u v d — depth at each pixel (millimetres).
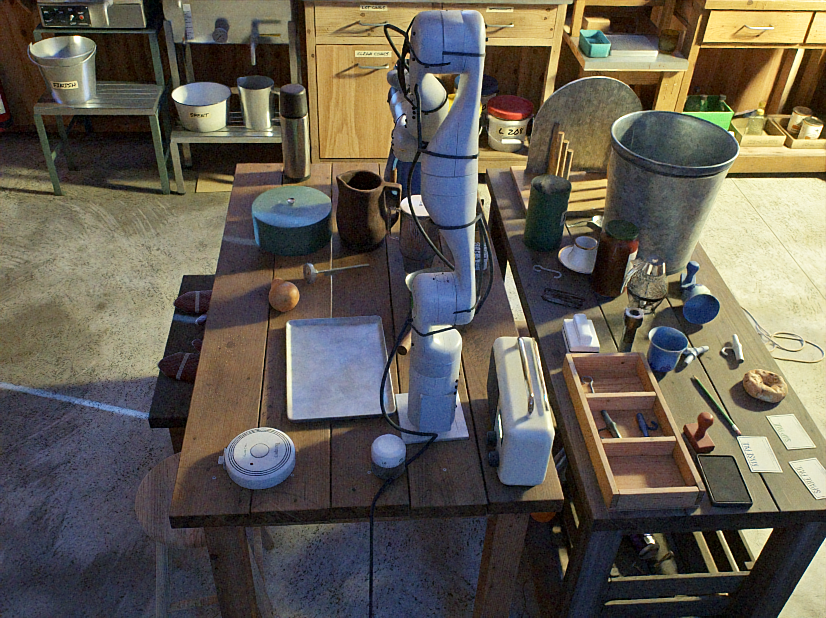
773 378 1685
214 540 1481
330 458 1483
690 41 3354
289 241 1927
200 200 3564
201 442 1479
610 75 3442
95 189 3604
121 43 3860
